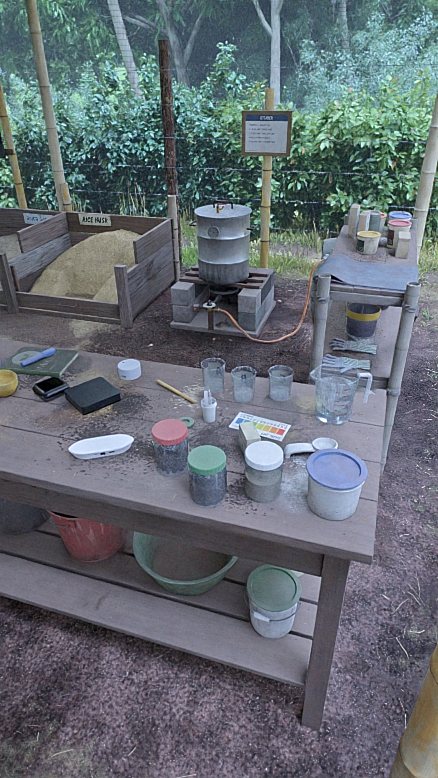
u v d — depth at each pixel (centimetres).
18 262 397.5
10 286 389.3
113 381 157.1
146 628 151.5
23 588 163.9
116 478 119.7
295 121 507.3
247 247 353.6
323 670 129.3
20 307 401.2
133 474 120.7
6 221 470.2
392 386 209.1
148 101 542.8
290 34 2000.2
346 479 103.8
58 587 164.0
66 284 417.5
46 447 130.0
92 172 633.5
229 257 347.1
